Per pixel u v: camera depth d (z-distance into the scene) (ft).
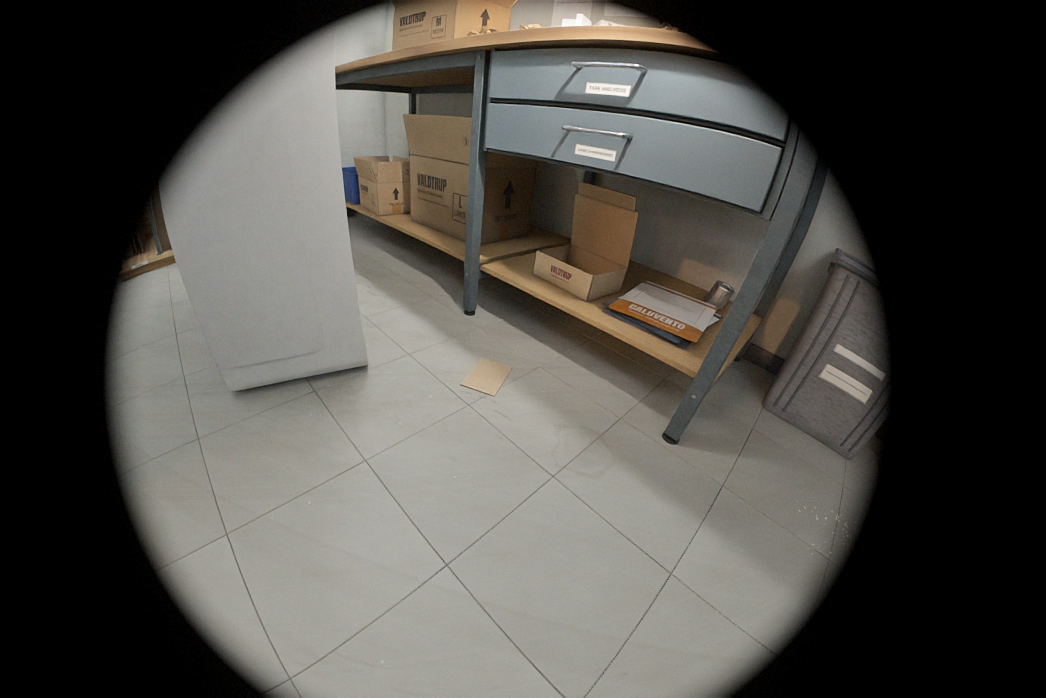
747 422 3.270
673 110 1.924
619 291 3.868
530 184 4.779
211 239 2.051
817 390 2.978
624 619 1.808
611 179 4.707
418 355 3.629
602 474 2.622
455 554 2.038
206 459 2.327
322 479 2.344
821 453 2.991
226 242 2.109
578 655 1.650
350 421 2.803
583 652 1.663
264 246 2.244
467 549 2.070
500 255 4.447
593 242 3.875
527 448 2.758
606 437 2.939
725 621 1.796
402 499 2.295
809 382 3.013
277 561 1.859
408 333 3.955
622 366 3.838
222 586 1.682
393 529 2.121
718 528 2.308
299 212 2.236
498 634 1.710
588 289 3.460
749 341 3.994
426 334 3.975
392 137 8.000
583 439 2.897
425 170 4.733
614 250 3.699
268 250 2.272
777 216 1.791
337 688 1.412
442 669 1.552
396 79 5.284
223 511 2.041
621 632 1.751
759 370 4.097
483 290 5.101
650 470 2.693
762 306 3.742
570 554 2.102
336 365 3.083
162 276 4.727
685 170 2.034
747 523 2.350
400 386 3.211
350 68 4.019
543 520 2.274
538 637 1.711
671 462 2.777
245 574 1.765
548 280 3.851
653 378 3.712
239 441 2.502
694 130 1.892
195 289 2.172
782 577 2.008
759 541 2.232
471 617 1.766
